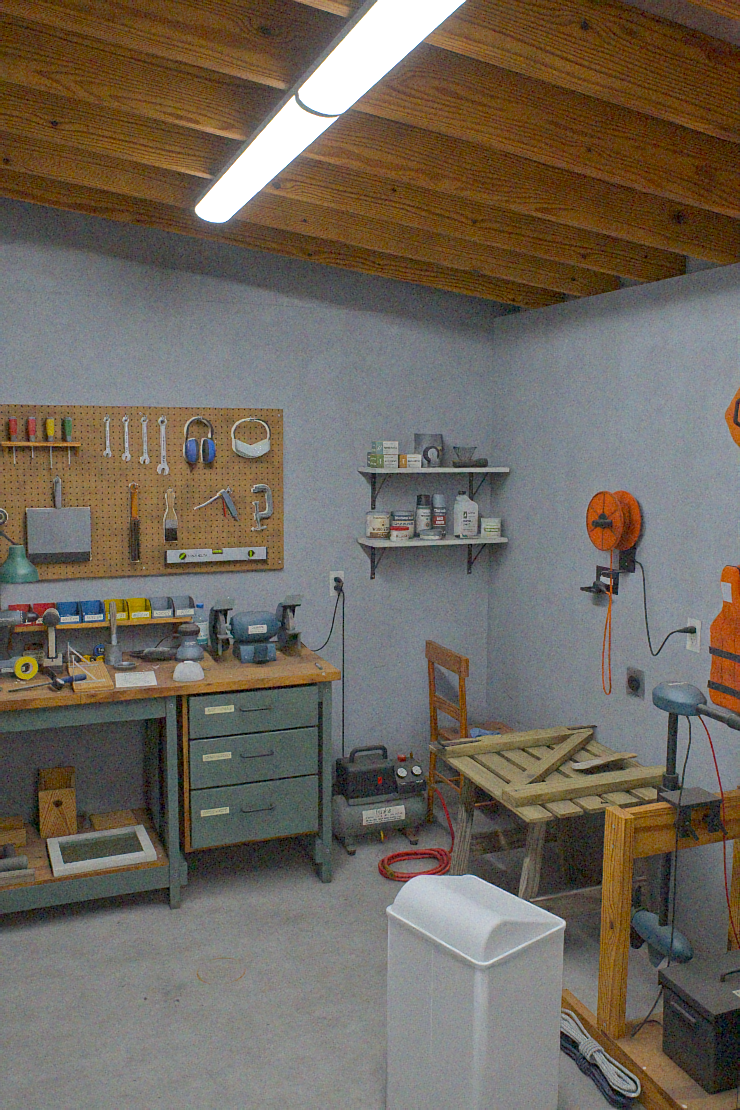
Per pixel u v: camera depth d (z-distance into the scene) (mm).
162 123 2772
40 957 3344
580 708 4020
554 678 4203
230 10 2029
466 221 3162
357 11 1721
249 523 4229
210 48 2023
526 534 4381
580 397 3932
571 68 1895
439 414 4537
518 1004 2300
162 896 3800
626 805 3199
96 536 3992
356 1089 2680
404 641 4607
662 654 3503
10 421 3771
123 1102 2617
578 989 3178
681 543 3381
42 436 3867
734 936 2944
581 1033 2837
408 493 4525
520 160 2765
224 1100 2630
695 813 2782
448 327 4502
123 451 3992
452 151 2684
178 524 4113
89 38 2303
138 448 4014
